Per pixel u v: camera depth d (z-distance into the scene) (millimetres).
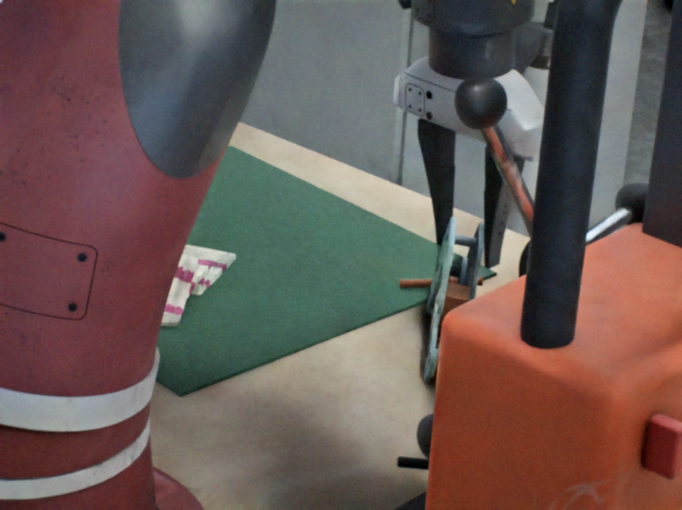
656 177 874
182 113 841
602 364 762
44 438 889
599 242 878
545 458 781
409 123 2772
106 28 836
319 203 1479
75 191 839
